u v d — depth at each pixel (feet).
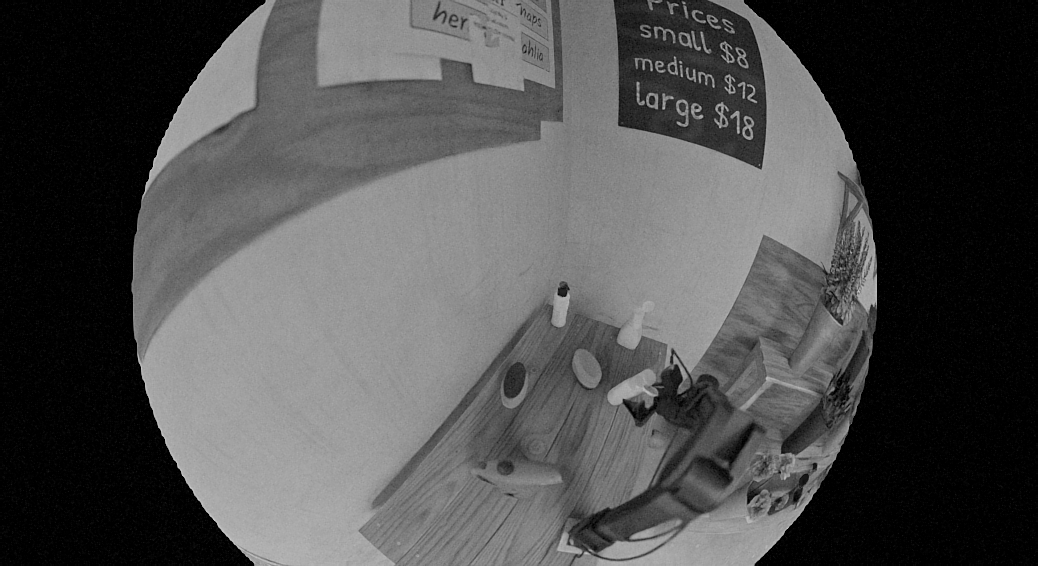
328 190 0.802
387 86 0.808
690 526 1.751
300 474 0.862
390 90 0.831
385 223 1.162
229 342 0.549
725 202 2.272
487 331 2.504
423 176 1.268
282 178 0.607
